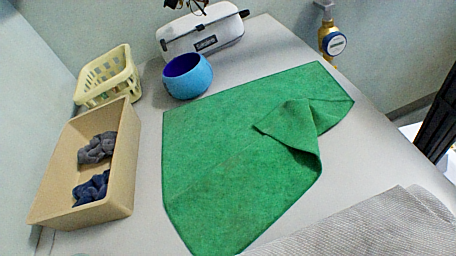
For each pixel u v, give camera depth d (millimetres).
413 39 884
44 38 560
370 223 198
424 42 912
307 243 201
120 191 320
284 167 316
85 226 340
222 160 356
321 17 727
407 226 194
